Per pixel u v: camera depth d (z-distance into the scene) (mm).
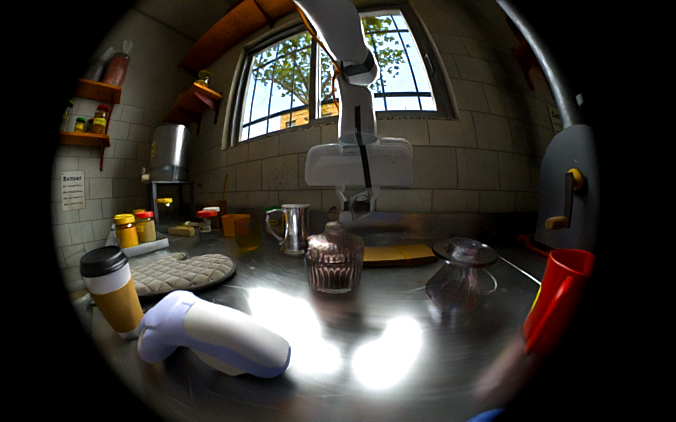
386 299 191
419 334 114
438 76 412
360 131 232
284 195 622
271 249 403
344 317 163
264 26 643
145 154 684
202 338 57
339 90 252
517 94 239
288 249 368
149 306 99
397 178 238
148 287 113
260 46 732
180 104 652
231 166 735
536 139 232
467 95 347
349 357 102
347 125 240
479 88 320
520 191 296
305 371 86
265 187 655
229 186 747
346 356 103
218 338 61
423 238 440
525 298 80
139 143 615
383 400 51
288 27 620
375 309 173
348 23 121
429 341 100
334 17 110
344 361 97
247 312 159
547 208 136
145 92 535
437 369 64
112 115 330
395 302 181
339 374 83
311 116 616
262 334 77
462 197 397
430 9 303
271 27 612
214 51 730
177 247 325
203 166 852
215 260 248
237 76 762
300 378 78
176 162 648
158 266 170
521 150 278
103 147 321
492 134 329
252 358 63
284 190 622
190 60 709
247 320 80
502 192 332
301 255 361
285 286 234
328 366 92
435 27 327
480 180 367
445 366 64
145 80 490
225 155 753
